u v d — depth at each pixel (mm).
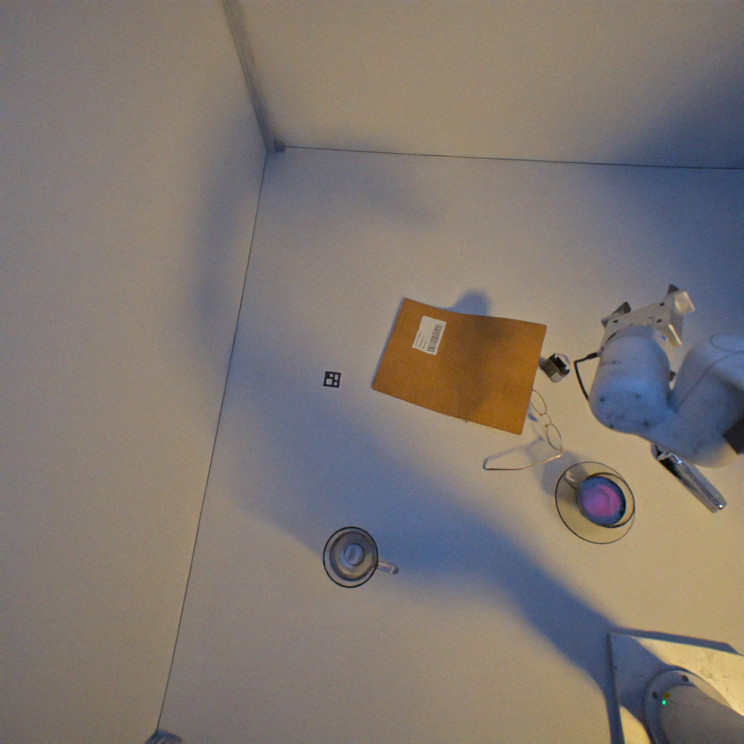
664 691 797
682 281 1059
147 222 649
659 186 1139
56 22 479
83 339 533
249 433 957
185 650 839
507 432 955
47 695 537
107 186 558
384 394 981
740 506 910
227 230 943
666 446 534
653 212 1116
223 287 940
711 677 813
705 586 868
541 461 937
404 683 821
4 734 495
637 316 686
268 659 833
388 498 916
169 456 761
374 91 1020
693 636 844
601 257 1080
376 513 907
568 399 976
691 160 1135
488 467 933
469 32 891
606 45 899
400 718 806
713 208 1118
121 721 692
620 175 1150
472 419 941
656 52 908
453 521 902
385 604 859
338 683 822
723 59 922
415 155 1173
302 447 947
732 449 507
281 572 876
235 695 818
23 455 460
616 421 546
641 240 1093
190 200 773
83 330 532
